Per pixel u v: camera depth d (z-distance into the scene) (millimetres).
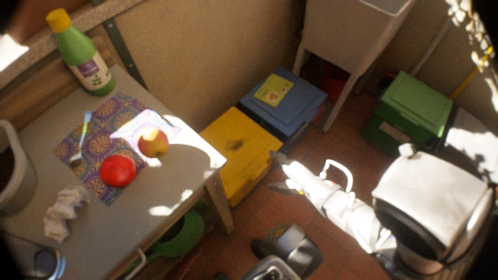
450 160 1068
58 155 456
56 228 370
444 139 1110
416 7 1070
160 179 431
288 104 1121
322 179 484
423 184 146
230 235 1161
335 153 1403
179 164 447
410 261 218
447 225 120
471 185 136
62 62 491
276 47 1305
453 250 130
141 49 674
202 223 924
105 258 356
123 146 467
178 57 806
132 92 547
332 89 1524
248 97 1157
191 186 423
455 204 128
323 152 1407
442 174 150
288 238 506
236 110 1114
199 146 468
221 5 806
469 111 1183
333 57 1070
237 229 1176
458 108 1127
